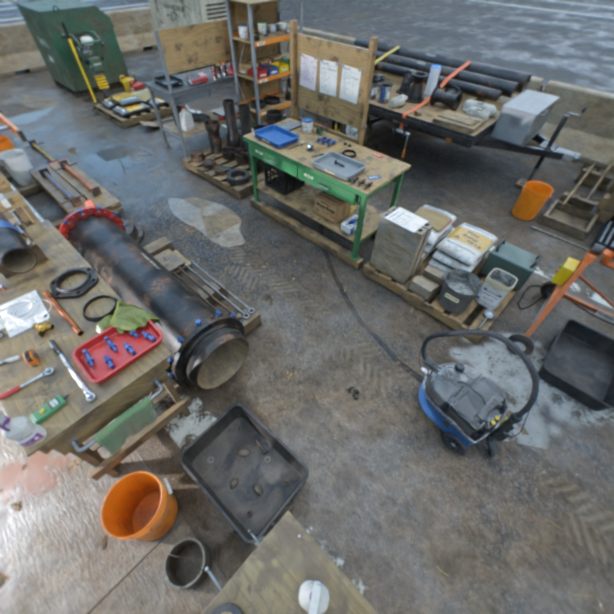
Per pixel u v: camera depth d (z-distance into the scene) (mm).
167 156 4939
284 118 5363
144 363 1733
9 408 1564
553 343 2637
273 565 1181
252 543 1883
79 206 3701
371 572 1806
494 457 2206
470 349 2766
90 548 1857
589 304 2825
